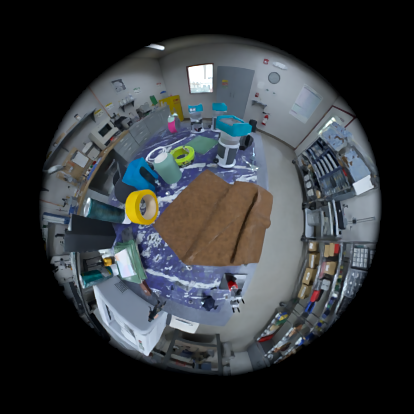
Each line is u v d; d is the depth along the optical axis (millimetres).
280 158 1537
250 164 298
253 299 712
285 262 875
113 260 185
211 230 221
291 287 671
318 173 731
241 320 544
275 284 763
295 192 1251
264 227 232
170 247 222
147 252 216
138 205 163
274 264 889
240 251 206
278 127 1436
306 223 966
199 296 175
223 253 219
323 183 621
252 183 282
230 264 208
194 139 360
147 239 230
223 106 230
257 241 227
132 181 180
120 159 915
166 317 150
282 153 1623
